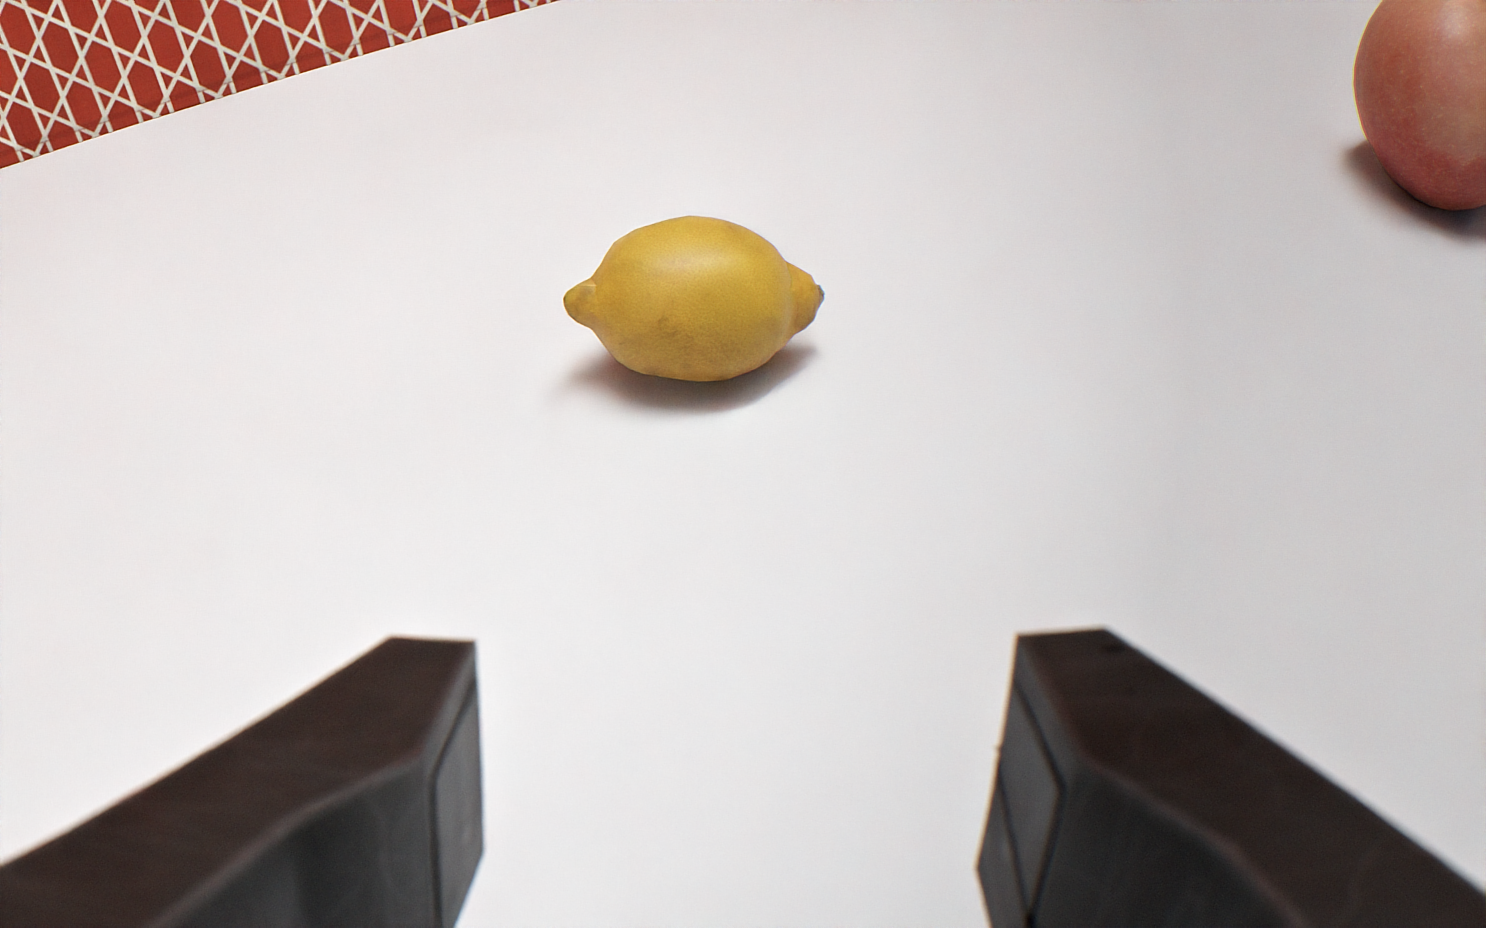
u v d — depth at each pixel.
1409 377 0.157
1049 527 0.194
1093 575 0.178
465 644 0.092
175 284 0.448
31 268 0.513
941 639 0.187
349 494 0.304
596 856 0.185
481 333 0.344
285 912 0.069
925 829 0.157
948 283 0.273
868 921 0.149
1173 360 0.208
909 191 0.316
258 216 0.474
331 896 0.072
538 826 0.196
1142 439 0.197
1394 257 0.184
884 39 0.409
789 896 0.160
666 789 0.191
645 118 0.426
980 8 0.401
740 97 0.412
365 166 0.479
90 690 0.275
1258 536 0.159
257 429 0.345
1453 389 0.145
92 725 0.264
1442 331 0.158
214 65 0.614
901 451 0.233
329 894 0.072
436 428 0.314
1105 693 0.055
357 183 0.468
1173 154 0.268
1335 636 0.131
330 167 0.491
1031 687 0.062
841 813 0.169
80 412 0.391
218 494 0.325
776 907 0.160
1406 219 0.190
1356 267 0.191
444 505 0.286
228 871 0.065
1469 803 0.087
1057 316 0.242
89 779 0.249
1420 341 0.161
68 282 0.486
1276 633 0.141
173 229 0.494
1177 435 0.191
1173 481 0.183
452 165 0.451
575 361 0.315
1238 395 0.188
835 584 0.212
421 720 0.080
